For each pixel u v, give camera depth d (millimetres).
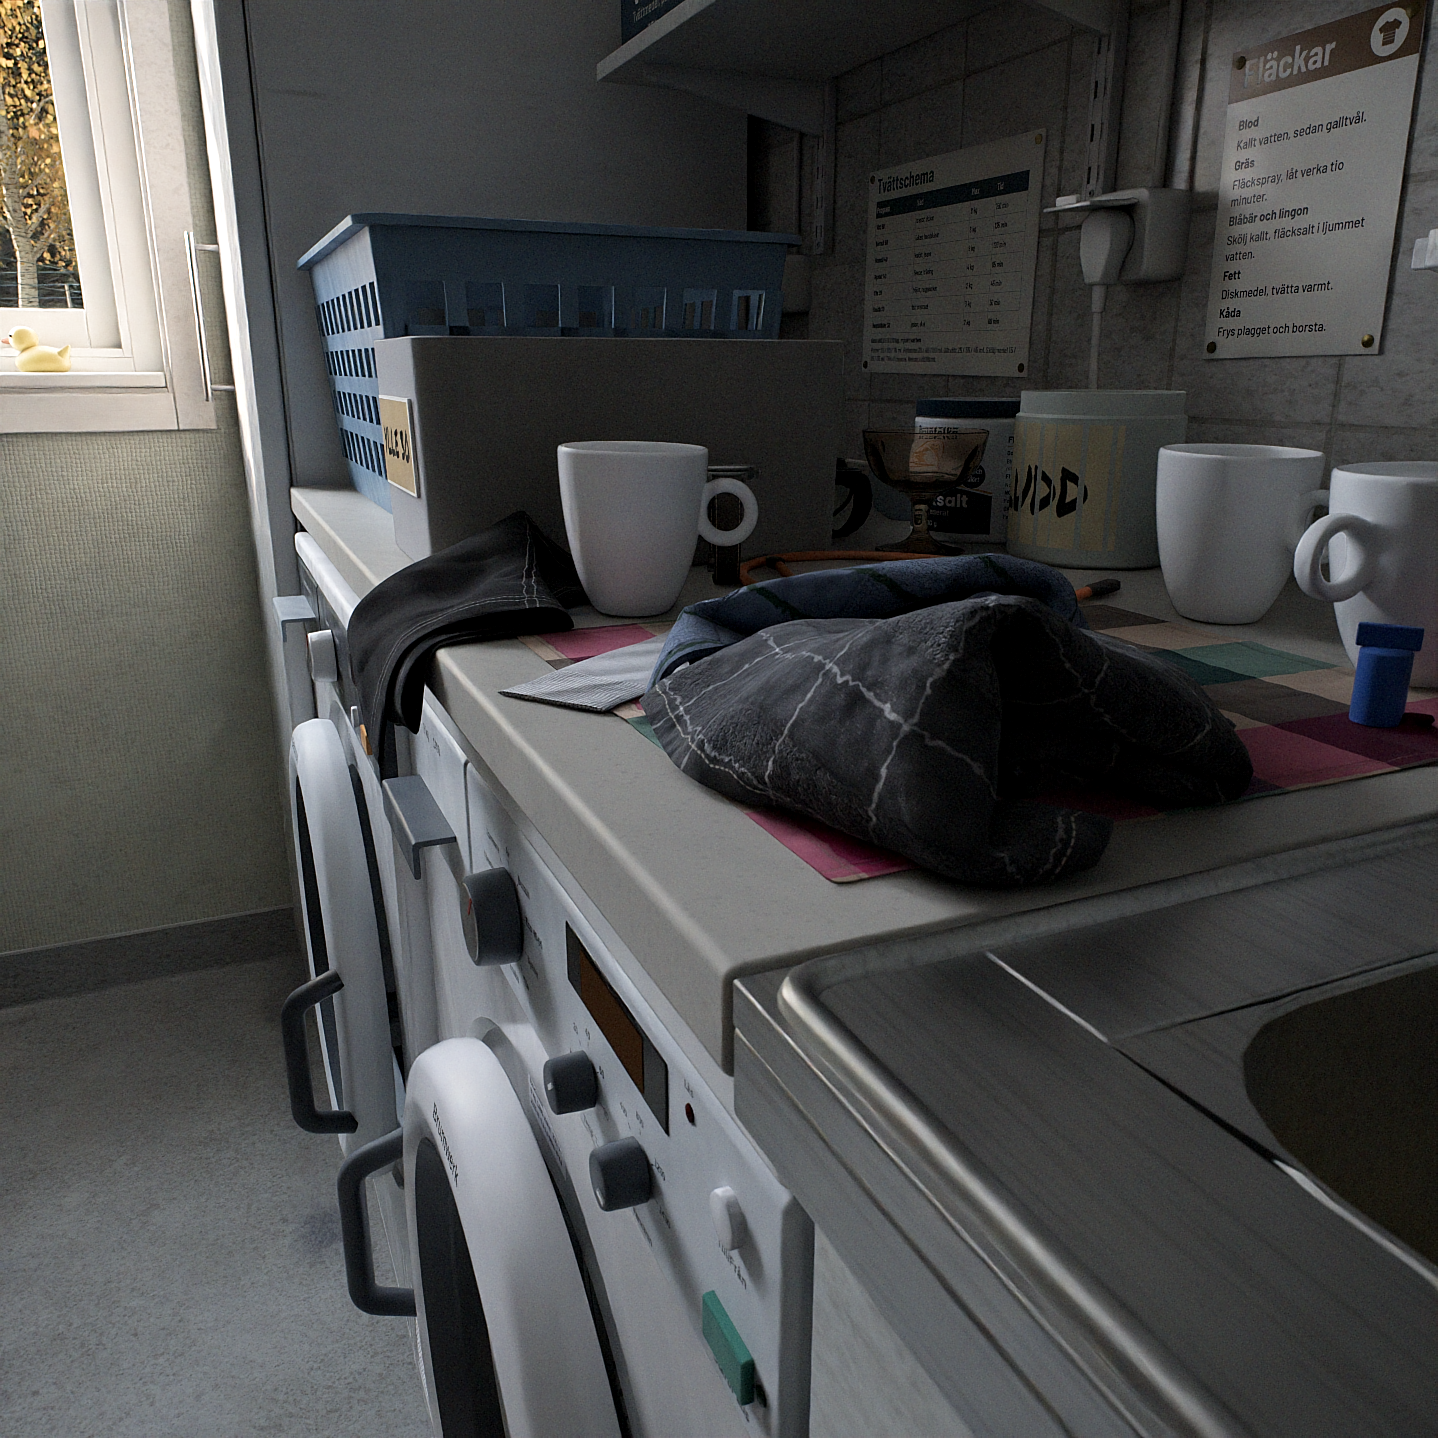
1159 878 318
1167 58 880
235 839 2022
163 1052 1821
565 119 1362
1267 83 811
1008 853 301
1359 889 308
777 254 987
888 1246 209
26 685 1828
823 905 299
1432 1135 287
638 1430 520
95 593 1834
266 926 2082
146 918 1995
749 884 311
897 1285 207
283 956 2108
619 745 424
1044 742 345
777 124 1457
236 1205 1490
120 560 1837
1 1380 1232
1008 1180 198
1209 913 295
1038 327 1060
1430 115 713
